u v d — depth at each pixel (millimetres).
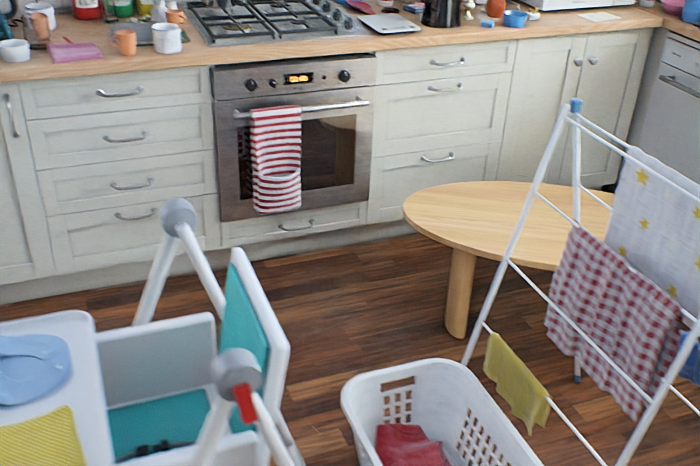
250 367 1118
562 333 1902
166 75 2448
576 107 1857
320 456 2151
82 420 1305
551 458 2175
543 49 2938
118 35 2337
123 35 2332
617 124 3282
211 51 2445
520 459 1858
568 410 2347
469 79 2883
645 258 1706
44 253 2607
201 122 2574
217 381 1112
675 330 1569
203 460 1191
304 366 2481
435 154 3005
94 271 2780
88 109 2411
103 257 2698
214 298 1625
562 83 3067
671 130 3107
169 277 2896
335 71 2631
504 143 3105
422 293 2863
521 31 2812
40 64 2277
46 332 1506
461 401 2105
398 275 2963
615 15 3030
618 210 1768
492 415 1966
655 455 2199
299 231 2953
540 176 1934
